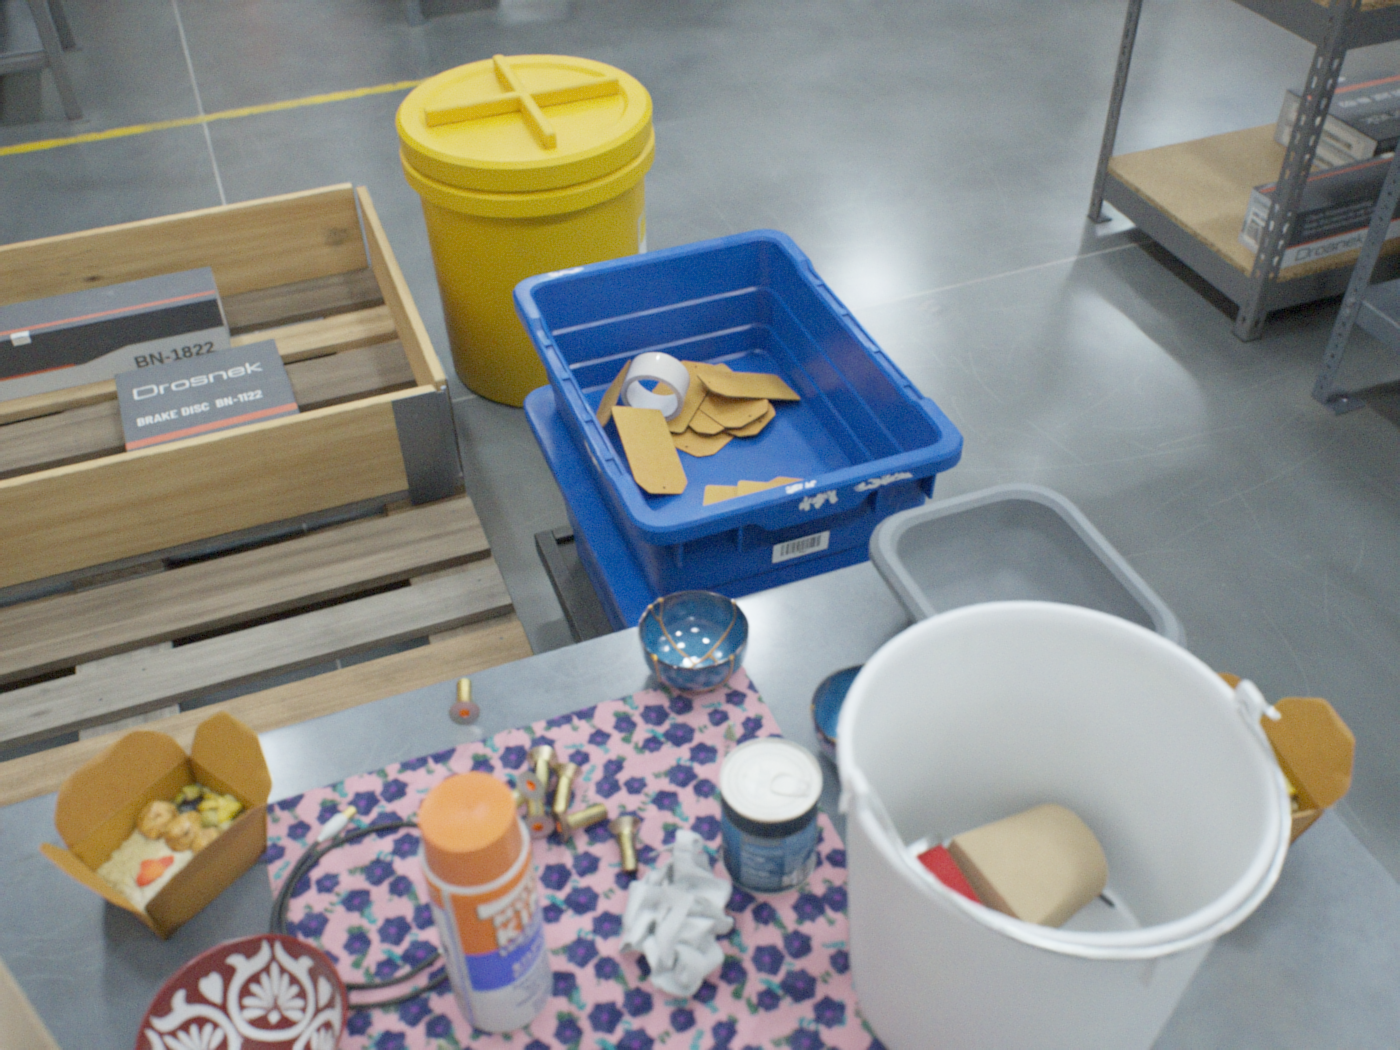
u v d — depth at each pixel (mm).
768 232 2068
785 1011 1128
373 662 2083
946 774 1188
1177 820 1095
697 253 2035
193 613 2171
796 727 1358
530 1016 1118
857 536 1736
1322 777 1202
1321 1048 1097
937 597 1484
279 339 2761
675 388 1960
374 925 1196
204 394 2510
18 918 1209
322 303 2861
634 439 1922
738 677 1408
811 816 1161
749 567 1699
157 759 1242
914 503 1735
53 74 3787
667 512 1880
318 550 2278
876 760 1105
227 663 2087
